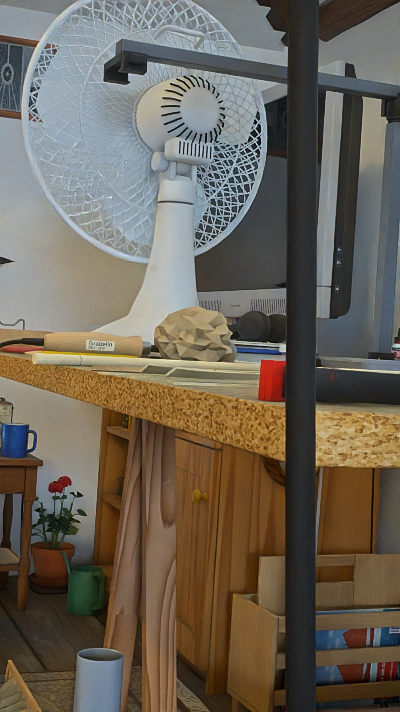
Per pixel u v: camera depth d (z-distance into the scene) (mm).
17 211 3523
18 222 3525
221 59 1442
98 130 1601
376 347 1561
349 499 2575
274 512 2509
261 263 2899
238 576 2481
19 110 3505
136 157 1631
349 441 484
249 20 3650
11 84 3493
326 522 2556
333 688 2245
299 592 189
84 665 1123
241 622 2320
